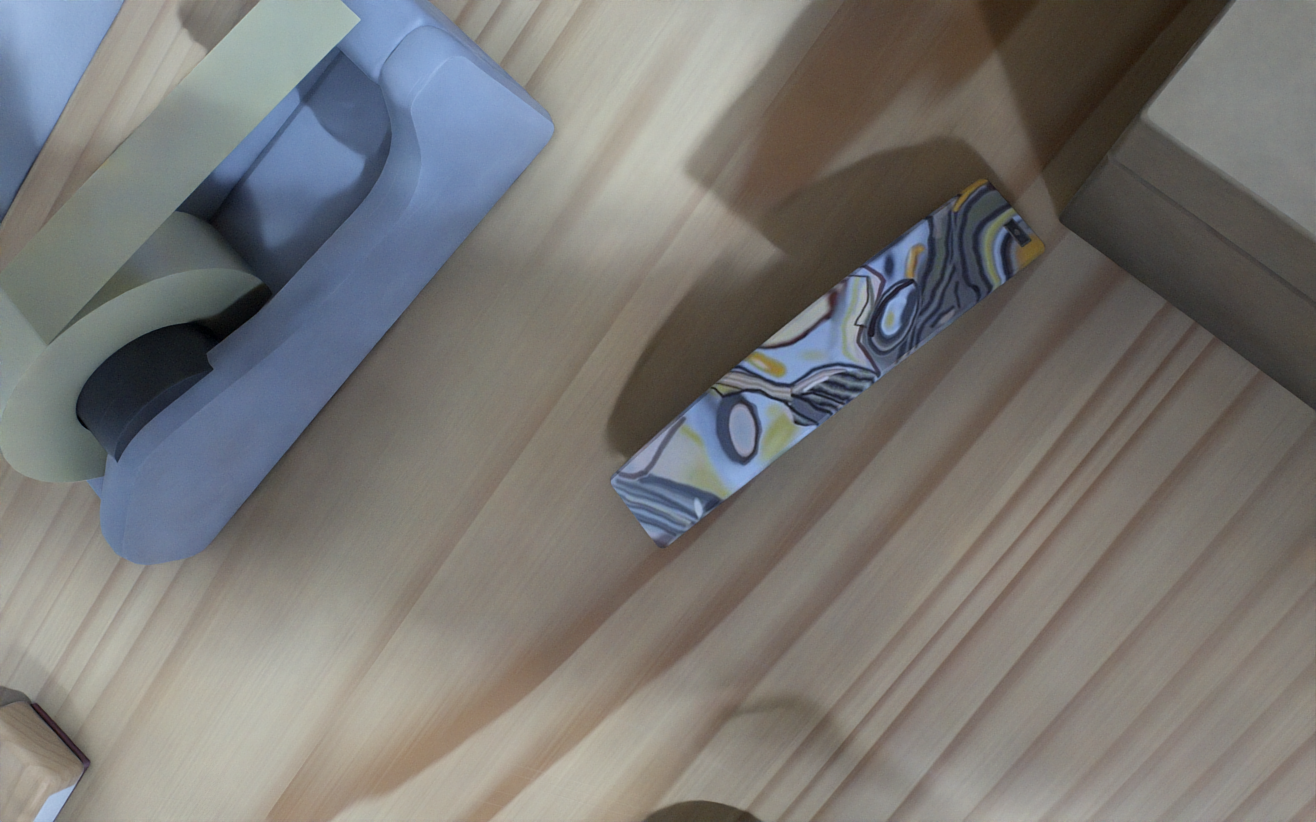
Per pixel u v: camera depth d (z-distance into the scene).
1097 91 0.193
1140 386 0.191
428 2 0.217
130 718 0.261
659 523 0.206
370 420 0.239
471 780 0.233
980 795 0.200
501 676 0.230
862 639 0.207
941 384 0.202
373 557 0.239
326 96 0.216
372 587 0.239
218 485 0.228
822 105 0.208
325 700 0.244
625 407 0.221
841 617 0.208
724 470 0.195
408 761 0.237
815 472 0.209
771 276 0.211
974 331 0.200
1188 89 0.121
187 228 0.202
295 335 0.205
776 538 0.212
